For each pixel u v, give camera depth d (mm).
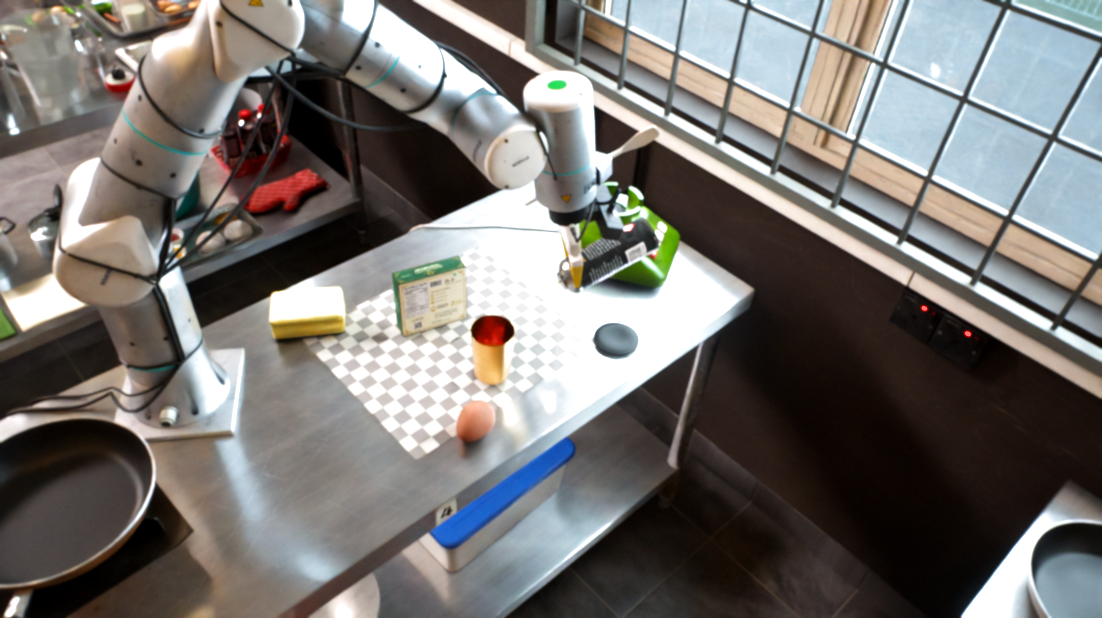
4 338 2268
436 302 1502
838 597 2067
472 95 1189
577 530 1935
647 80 1912
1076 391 1425
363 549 1205
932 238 1525
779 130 1750
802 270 1763
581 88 1149
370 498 1268
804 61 1493
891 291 1618
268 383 1425
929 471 1747
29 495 1106
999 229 1360
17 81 2111
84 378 2441
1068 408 1450
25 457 1135
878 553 1976
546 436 1389
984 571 1756
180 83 919
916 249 1510
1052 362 1403
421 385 1440
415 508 1260
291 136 3096
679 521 2202
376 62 1054
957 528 1759
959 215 1546
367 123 2981
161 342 1227
